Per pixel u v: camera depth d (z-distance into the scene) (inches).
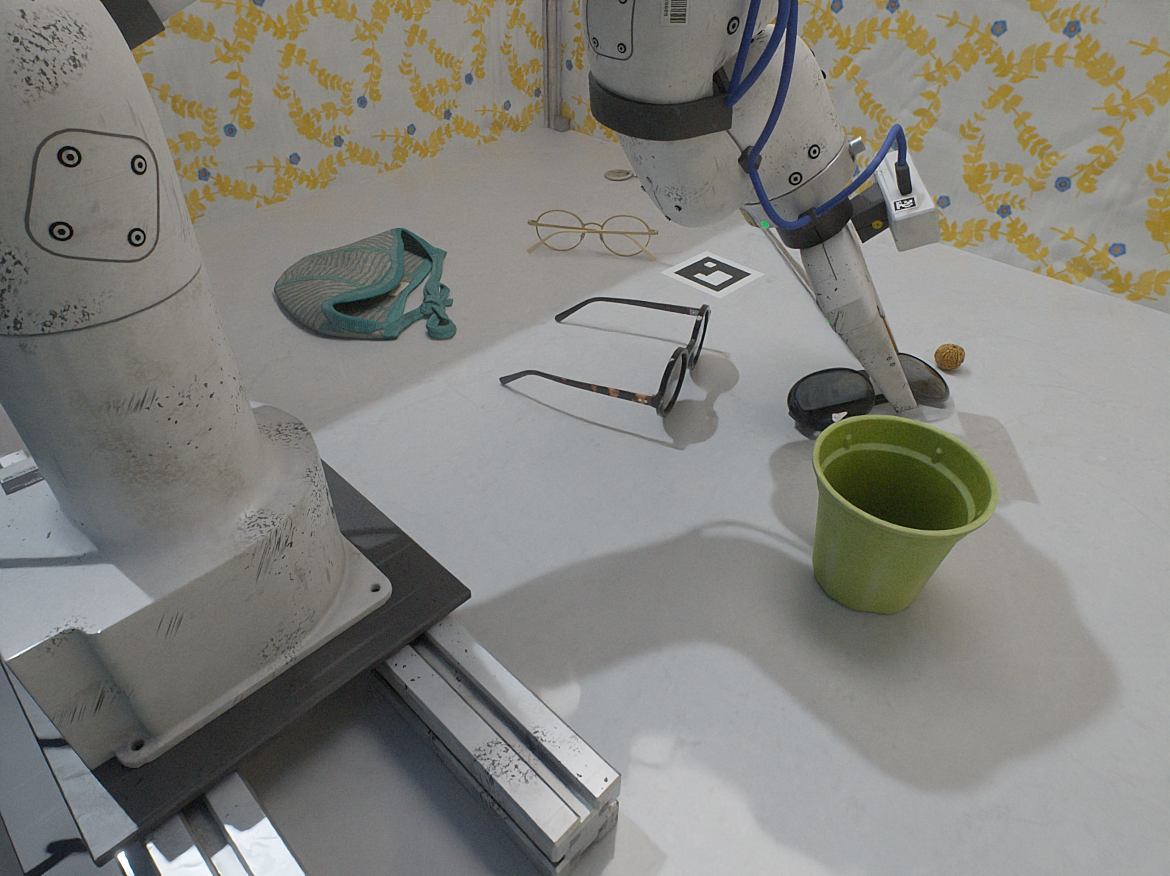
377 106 36.82
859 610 16.55
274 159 34.27
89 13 8.40
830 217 18.84
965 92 29.16
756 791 13.45
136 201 9.20
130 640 10.78
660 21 13.67
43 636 10.30
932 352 25.33
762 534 18.50
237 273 29.42
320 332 25.68
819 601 16.87
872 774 13.72
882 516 17.87
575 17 40.97
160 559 11.41
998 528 18.76
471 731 12.62
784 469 20.46
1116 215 27.44
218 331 11.26
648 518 18.90
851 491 17.64
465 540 18.23
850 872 12.40
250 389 23.18
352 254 28.53
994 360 24.97
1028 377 24.18
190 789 11.56
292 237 32.17
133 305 9.63
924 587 17.22
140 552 11.43
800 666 15.52
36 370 9.54
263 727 12.39
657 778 13.62
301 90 33.79
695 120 15.02
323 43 33.59
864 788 13.51
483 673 13.51
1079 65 26.28
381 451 20.88
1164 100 25.08
